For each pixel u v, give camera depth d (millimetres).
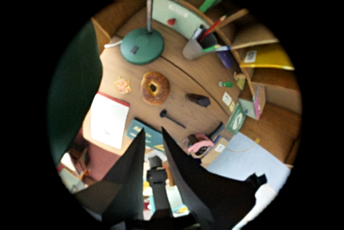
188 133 334
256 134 338
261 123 325
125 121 239
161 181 194
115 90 193
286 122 128
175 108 274
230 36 105
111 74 169
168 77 227
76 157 533
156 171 219
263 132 293
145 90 200
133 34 120
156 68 206
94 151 913
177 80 238
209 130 369
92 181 1040
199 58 225
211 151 429
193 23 108
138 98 226
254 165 276
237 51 128
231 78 294
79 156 585
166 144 55
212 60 238
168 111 271
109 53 138
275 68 80
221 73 270
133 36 123
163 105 258
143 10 90
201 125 339
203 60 231
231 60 243
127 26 112
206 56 227
